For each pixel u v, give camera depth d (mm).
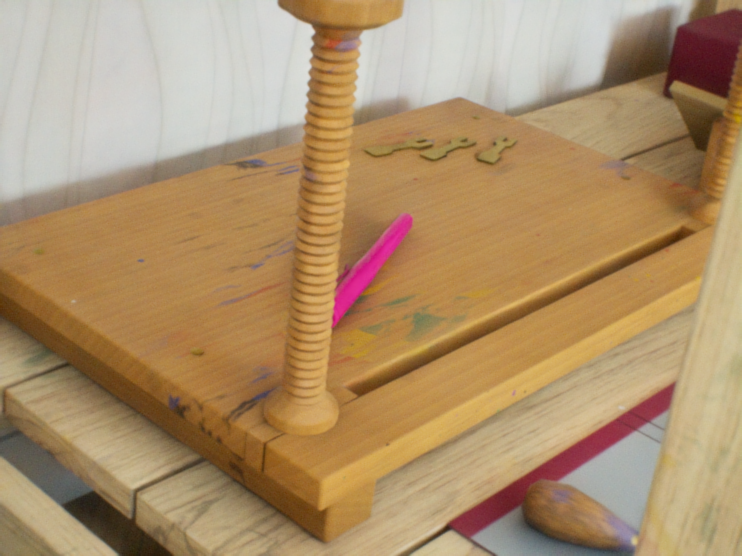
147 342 691
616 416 760
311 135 571
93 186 909
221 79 956
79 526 657
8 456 934
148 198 847
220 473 674
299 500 635
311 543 632
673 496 346
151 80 909
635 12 1330
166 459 680
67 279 742
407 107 1124
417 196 894
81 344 710
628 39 1340
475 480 691
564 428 743
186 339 697
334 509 624
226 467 670
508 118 1048
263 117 1003
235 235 813
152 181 947
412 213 868
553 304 775
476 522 655
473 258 818
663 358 826
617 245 857
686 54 1251
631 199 927
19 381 734
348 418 647
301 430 629
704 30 1241
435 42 1118
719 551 340
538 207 898
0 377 731
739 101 871
